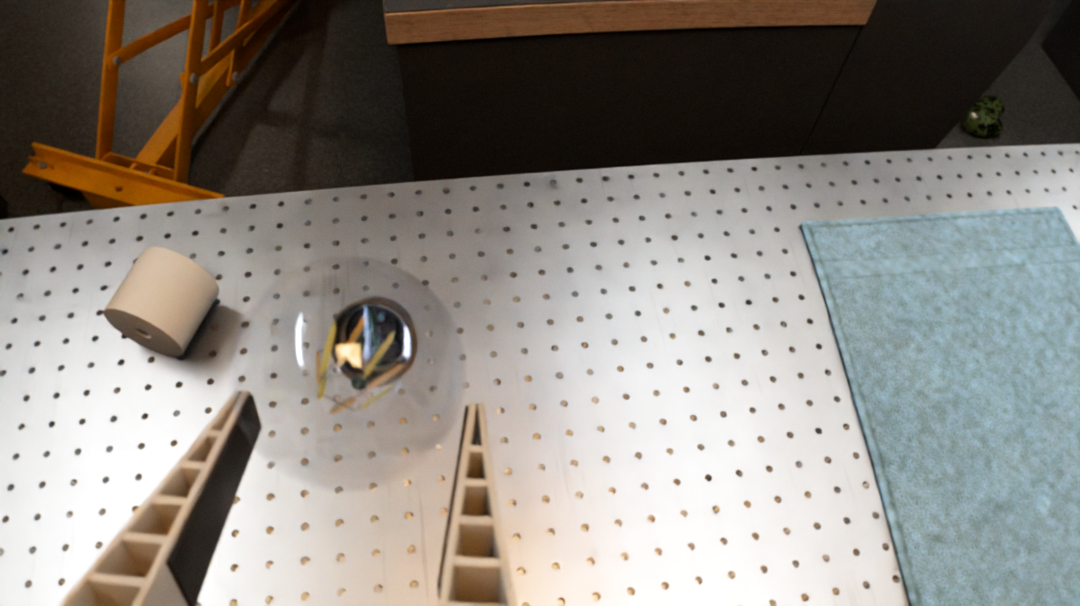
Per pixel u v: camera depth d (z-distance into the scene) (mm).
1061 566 542
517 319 635
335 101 1822
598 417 593
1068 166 773
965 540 551
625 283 659
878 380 619
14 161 1680
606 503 558
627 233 687
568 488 563
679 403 603
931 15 802
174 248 652
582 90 832
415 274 652
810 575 537
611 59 799
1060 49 2056
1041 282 683
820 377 622
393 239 676
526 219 689
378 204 688
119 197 1517
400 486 556
